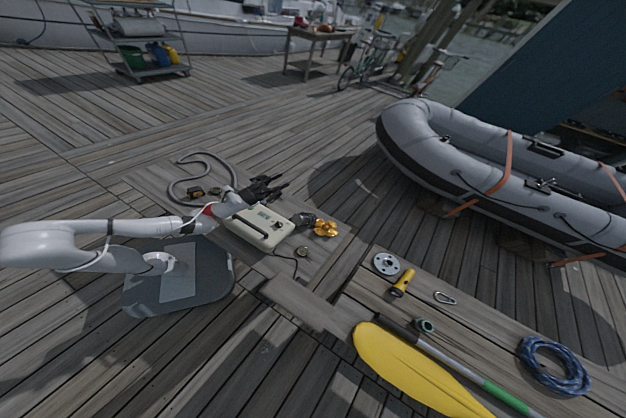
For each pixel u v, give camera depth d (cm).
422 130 151.7
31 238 35.5
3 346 90.6
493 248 176.0
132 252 57.6
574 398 62.1
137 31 231.5
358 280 76.3
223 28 388.5
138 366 93.1
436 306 74.4
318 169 210.5
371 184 207.8
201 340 102.9
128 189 156.8
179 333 103.4
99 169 165.2
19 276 108.7
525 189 131.7
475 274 155.3
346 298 71.2
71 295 106.8
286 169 202.4
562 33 231.5
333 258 145.2
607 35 217.7
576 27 223.9
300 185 190.2
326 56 530.9
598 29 217.9
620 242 119.3
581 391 61.4
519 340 71.0
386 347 61.2
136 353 95.9
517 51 258.8
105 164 169.7
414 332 67.4
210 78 320.6
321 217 98.3
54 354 91.5
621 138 284.8
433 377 58.1
